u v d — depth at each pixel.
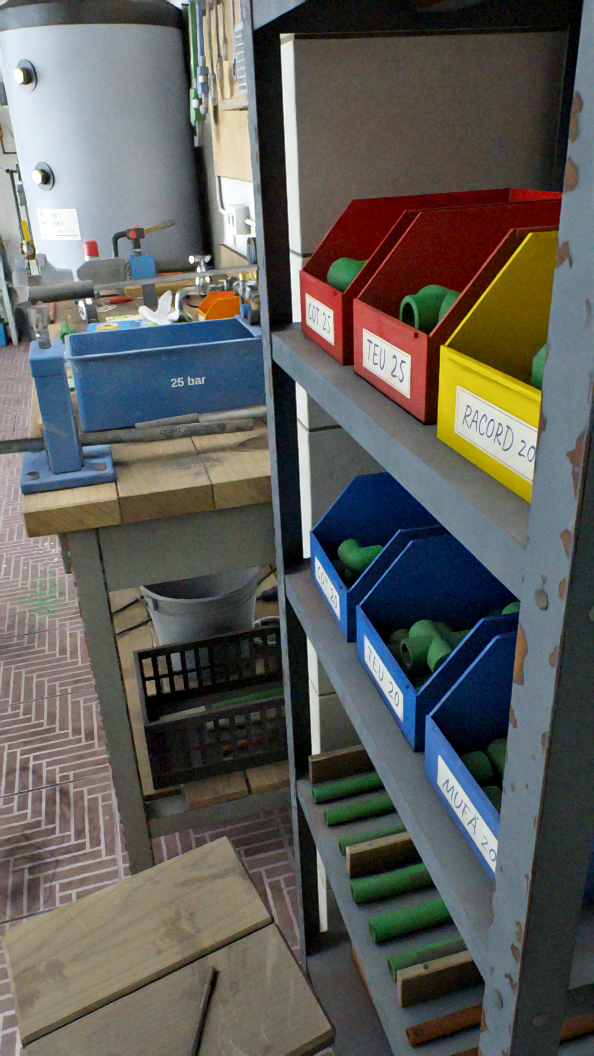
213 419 1.391
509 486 0.450
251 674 1.819
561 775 0.404
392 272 0.652
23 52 2.771
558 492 0.346
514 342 0.514
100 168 2.888
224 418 1.395
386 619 0.804
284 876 1.604
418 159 0.866
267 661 1.814
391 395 0.605
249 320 1.484
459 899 0.557
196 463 1.269
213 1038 0.864
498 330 0.507
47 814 1.783
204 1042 0.861
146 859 1.552
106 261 2.354
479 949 0.534
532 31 0.844
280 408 0.918
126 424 1.437
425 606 0.810
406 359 0.564
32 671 2.270
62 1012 0.898
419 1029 0.798
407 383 0.569
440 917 0.906
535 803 0.414
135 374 1.403
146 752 1.658
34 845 1.707
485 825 0.561
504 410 0.441
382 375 0.616
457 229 0.651
